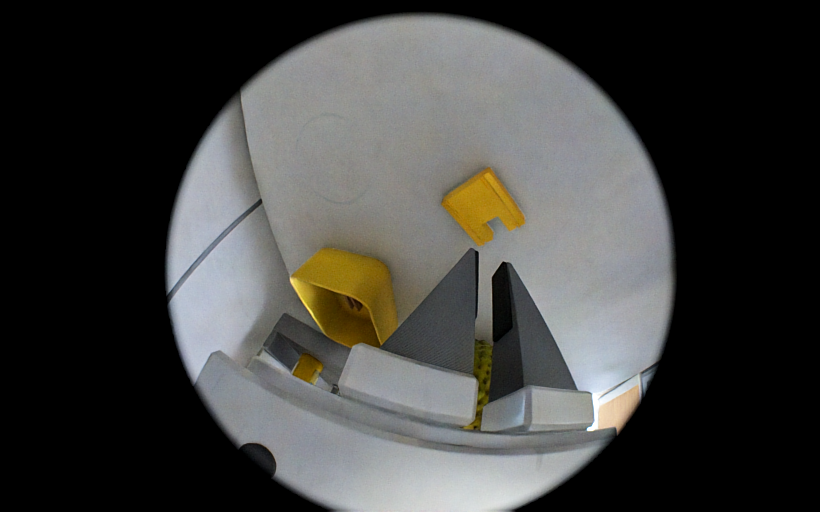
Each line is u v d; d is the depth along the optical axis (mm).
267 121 127
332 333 261
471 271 76
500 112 90
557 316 175
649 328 140
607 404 1841
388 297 205
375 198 155
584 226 114
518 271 158
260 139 141
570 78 62
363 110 110
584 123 75
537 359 55
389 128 115
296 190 172
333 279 172
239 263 235
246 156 187
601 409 1924
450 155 117
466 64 77
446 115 101
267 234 275
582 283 142
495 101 87
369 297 167
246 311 266
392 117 109
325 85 100
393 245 182
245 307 262
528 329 63
